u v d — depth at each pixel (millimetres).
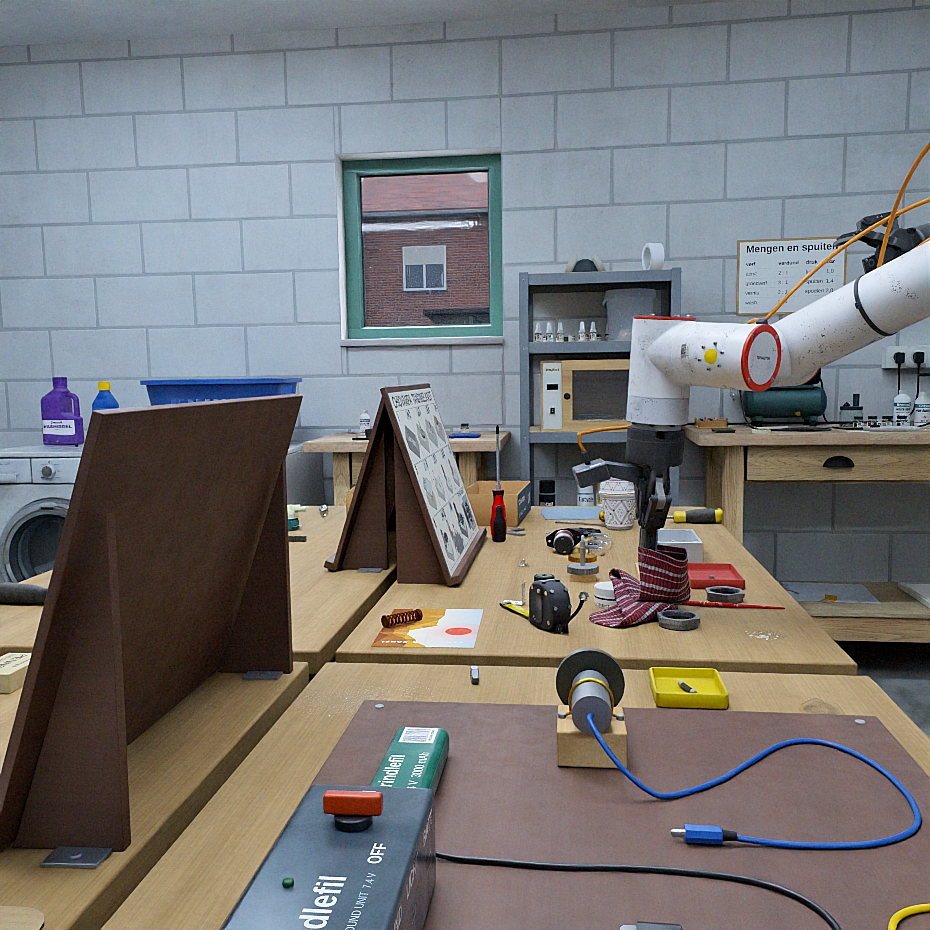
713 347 1093
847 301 1073
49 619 611
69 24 3768
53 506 3536
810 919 539
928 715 3002
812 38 3610
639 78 3702
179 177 3973
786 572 3843
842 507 3786
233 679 1011
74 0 3532
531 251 3826
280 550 1011
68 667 640
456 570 1464
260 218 3951
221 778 806
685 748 779
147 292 4047
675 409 1173
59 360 4130
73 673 640
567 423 3504
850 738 797
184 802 730
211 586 918
